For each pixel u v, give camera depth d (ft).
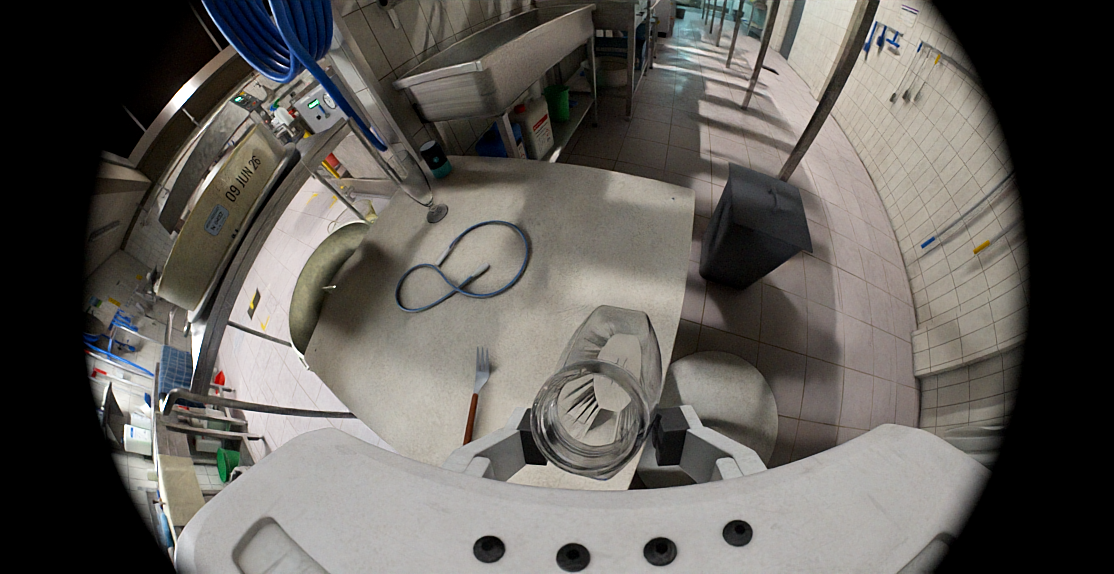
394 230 1.871
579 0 2.834
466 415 1.214
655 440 0.274
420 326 1.467
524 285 1.482
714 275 3.215
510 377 1.273
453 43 2.245
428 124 2.579
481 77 1.704
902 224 2.663
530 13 2.980
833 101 1.630
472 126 3.321
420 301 1.542
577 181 1.775
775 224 2.060
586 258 1.496
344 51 1.258
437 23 1.867
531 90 3.246
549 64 2.469
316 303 3.153
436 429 1.195
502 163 1.992
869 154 3.620
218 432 1.929
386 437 1.193
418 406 1.259
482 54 2.638
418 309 1.496
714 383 2.789
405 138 2.362
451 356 1.362
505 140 2.428
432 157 1.804
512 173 1.914
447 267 1.619
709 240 3.154
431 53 2.066
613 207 1.630
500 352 1.336
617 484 0.982
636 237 1.512
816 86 5.379
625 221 1.571
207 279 0.798
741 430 2.464
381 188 5.124
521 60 1.980
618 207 1.625
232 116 3.463
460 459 0.205
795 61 6.829
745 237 2.280
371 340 1.477
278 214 1.191
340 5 0.861
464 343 1.384
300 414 1.572
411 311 1.503
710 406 2.681
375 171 4.580
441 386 1.295
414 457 1.133
